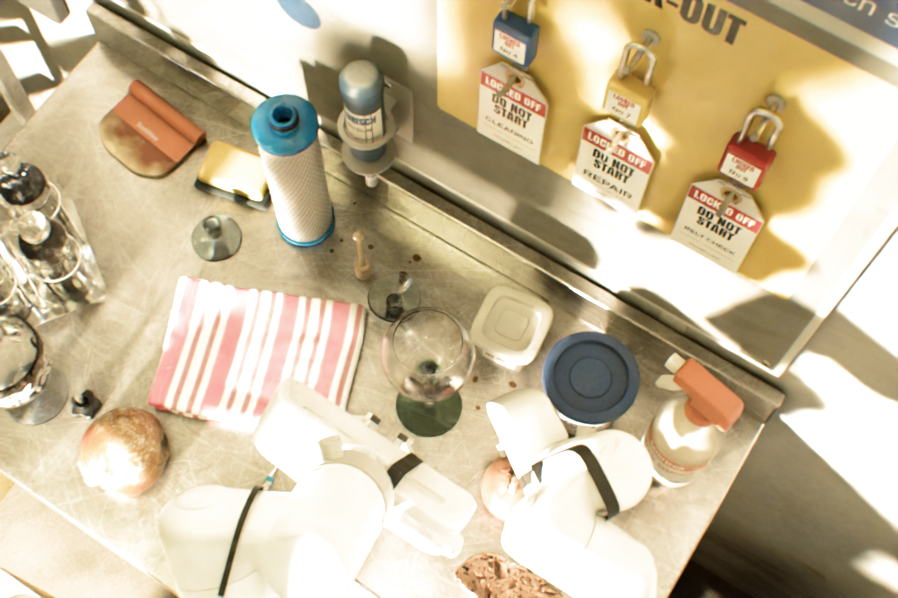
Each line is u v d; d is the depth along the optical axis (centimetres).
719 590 215.5
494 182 132.2
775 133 92.9
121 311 147.8
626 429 142.1
